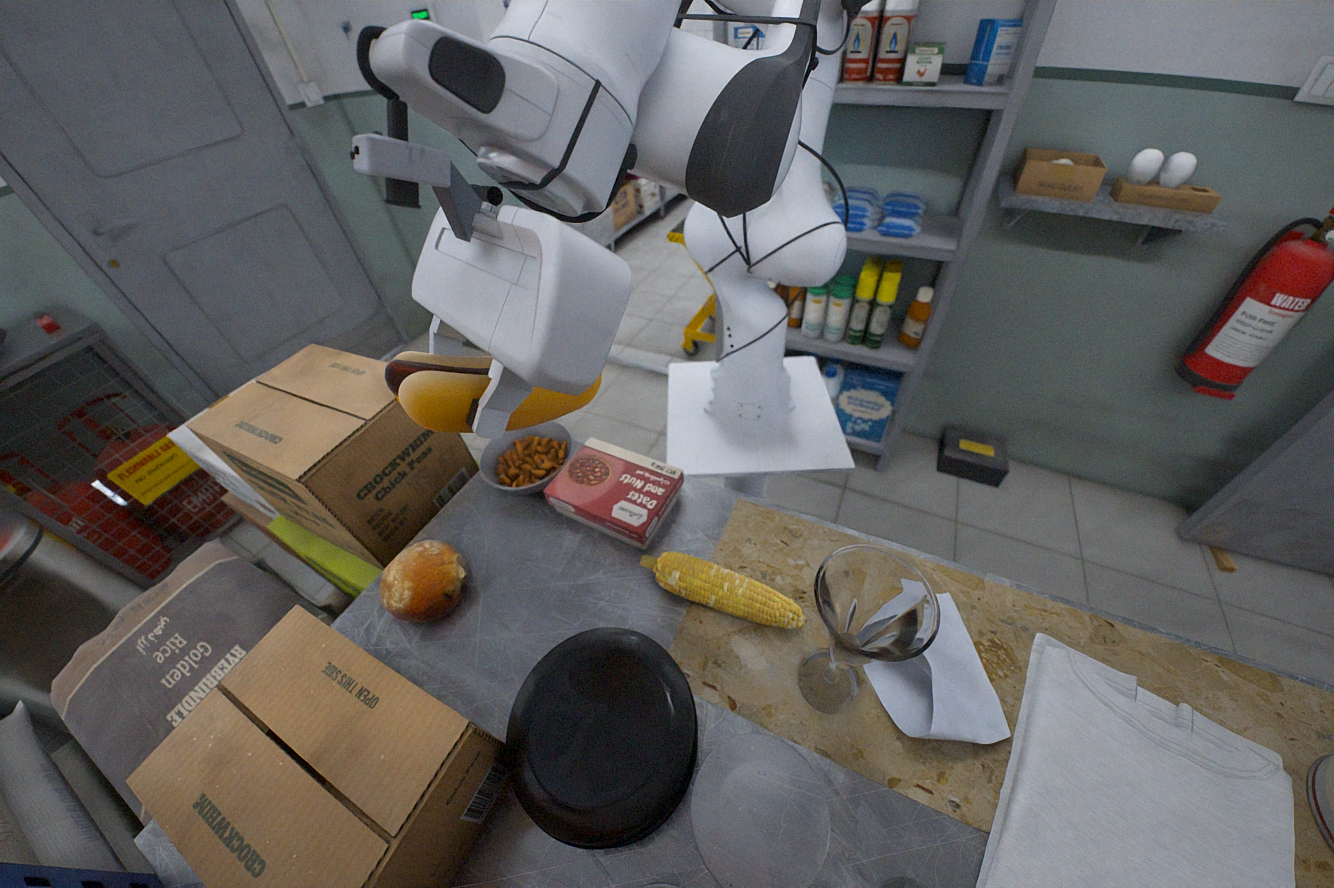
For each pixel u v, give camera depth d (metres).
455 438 0.765
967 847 0.353
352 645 0.380
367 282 2.371
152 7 1.380
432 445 0.723
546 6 0.202
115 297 1.522
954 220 1.258
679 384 0.973
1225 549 1.380
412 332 2.696
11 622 0.966
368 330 2.447
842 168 1.335
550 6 0.202
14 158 1.216
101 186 1.411
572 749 0.358
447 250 0.286
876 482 1.692
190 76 1.530
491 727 0.445
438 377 0.243
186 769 0.316
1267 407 1.206
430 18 1.535
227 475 0.825
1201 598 1.279
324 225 2.105
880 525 1.559
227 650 0.738
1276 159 0.895
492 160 0.226
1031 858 0.331
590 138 0.224
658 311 2.720
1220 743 0.375
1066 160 1.038
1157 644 0.446
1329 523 1.169
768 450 0.818
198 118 1.588
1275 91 0.832
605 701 0.382
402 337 2.642
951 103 0.934
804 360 1.003
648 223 3.811
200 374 1.823
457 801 0.338
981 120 1.113
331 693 0.352
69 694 0.705
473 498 0.661
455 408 0.250
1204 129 0.926
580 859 0.368
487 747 0.360
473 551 0.595
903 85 0.967
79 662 0.736
